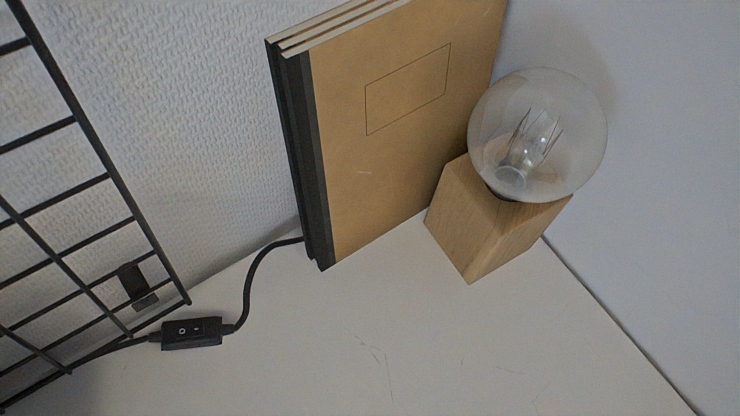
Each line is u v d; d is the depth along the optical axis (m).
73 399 0.471
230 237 0.520
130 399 0.474
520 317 0.536
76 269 0.415
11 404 0.447
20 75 0.268
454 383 0.504
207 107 0.363
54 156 0.319
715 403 0.491
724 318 0.436
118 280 0.462
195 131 0.375
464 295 0.541
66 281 0.420
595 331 0.537
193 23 0.305
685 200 0.413
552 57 0.452
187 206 0.438
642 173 0.434
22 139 0.269
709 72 0.351
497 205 0.461
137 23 0.284
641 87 0.397
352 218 0.505
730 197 0.381
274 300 0.522
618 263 0.507
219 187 0.444
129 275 0.443
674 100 0.380
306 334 0.511
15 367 0.412
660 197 0.431
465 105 0.492
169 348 0.485
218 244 0.517
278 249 0.545
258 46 0.348
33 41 0.230
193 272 0.530
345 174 0.453
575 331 0.535
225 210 0.477
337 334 0.514
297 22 0.352
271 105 0.402
